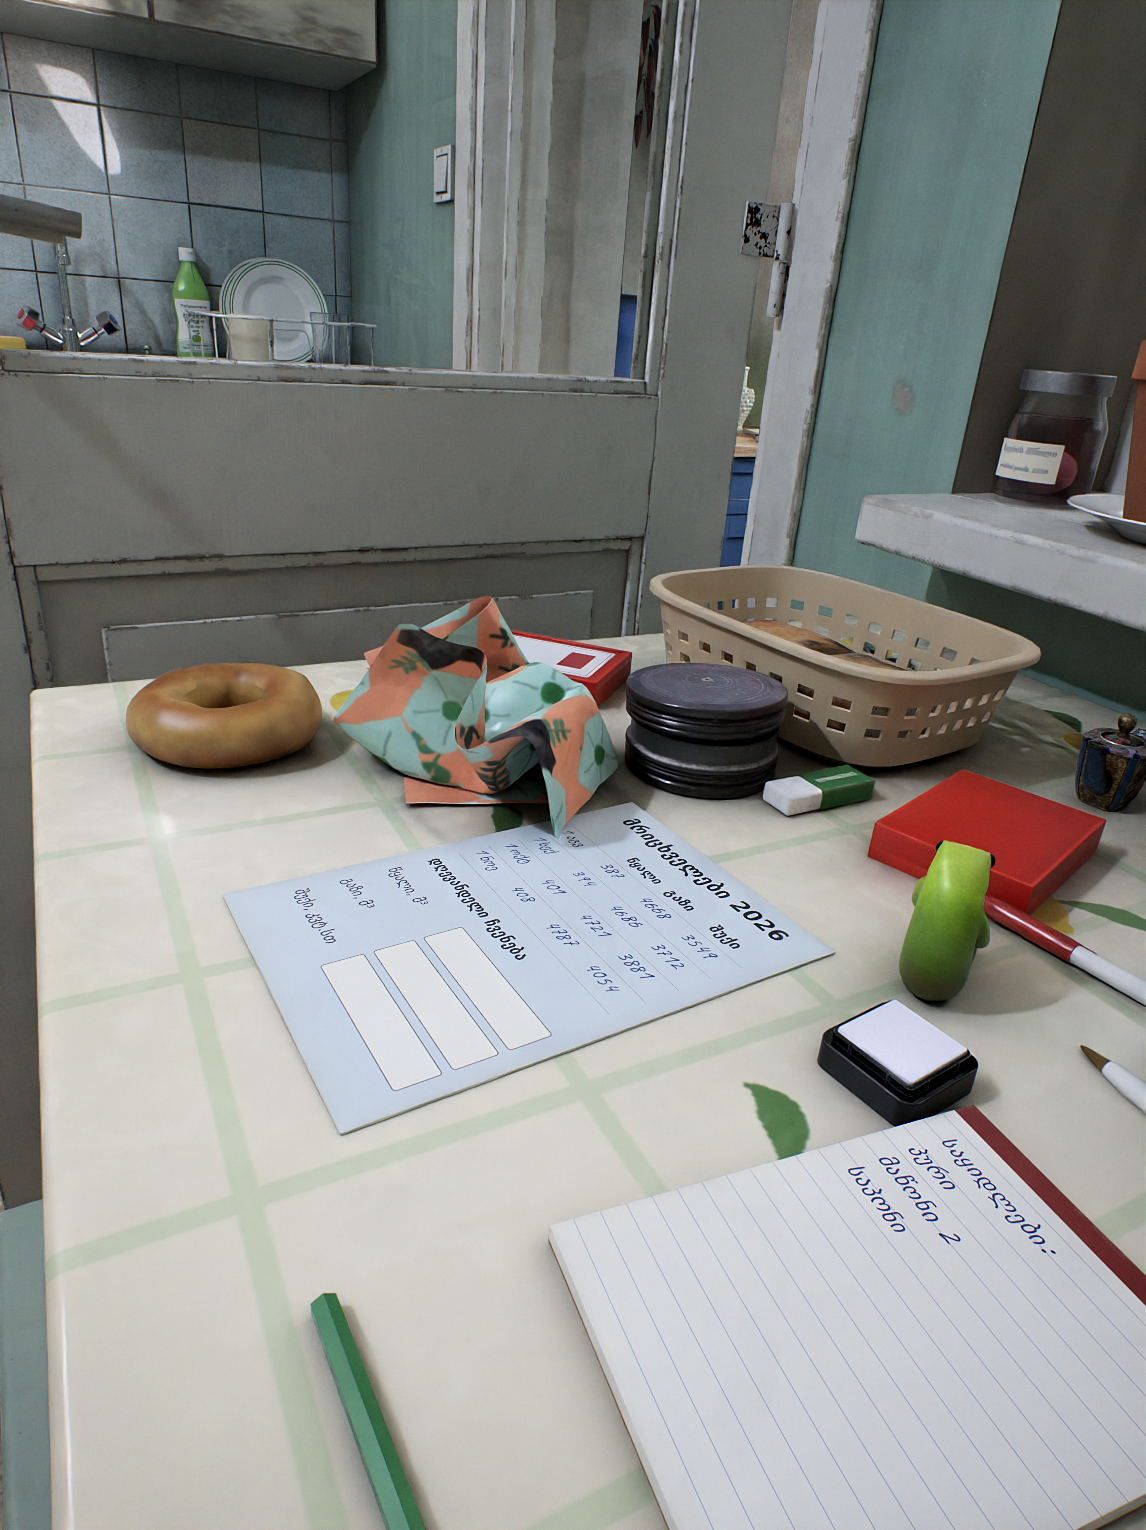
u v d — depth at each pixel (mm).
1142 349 632
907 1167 288
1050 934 405
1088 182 756
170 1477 204
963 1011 368
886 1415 221
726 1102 316
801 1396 223
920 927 357
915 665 768
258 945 373
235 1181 274
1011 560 666
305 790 497
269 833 455
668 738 515
